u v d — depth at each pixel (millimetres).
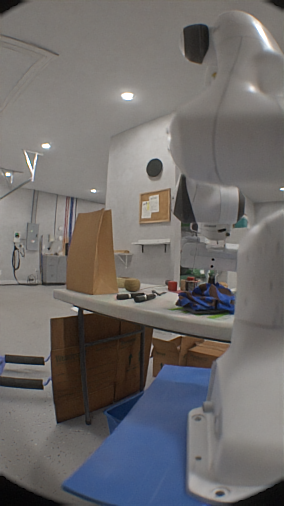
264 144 202
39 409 1084
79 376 1091
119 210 3516
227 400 176
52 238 7292
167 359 1638
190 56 384
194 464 152
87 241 1040
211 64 401
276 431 122
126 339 1326
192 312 669
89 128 3461
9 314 3162
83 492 112
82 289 1015
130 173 3424
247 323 211
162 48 1762
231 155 219
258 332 197
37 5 1005
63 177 5865
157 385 349
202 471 140
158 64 2019
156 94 2591
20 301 4216
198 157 236
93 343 1104
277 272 190
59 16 1216
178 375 385
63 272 7273
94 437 916
